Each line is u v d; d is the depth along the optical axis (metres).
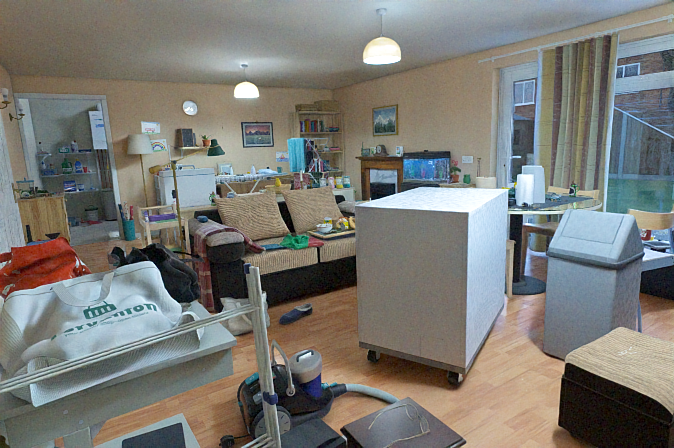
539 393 2.044
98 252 5.342
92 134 7.563
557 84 4.001
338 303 3.308
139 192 6.132
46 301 1.052
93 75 5.445
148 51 4.267
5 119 4.231
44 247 1.134
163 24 3.384
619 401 1.533
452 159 5.463
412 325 2.170
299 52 4.574
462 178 5.364
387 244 2.164
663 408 1.404
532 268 4.007
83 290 1.089
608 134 3.695
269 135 7.111
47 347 0.896
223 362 1.081
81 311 1.026
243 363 2.438
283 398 1.772
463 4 3.172
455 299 2.015
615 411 1.546
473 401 2.001
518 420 1.854
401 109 6.167
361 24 3.598
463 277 1.973
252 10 3.125
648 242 3.335
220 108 6.610
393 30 3.828
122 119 5.883
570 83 3.880
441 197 2.428
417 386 2.142
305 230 3.850
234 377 2.292
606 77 3.670
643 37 3.539
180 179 3.784
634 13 3.546
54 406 0.869
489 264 2.363
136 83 5.918
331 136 7.762
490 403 1.981
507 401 1.991
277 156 7.258
